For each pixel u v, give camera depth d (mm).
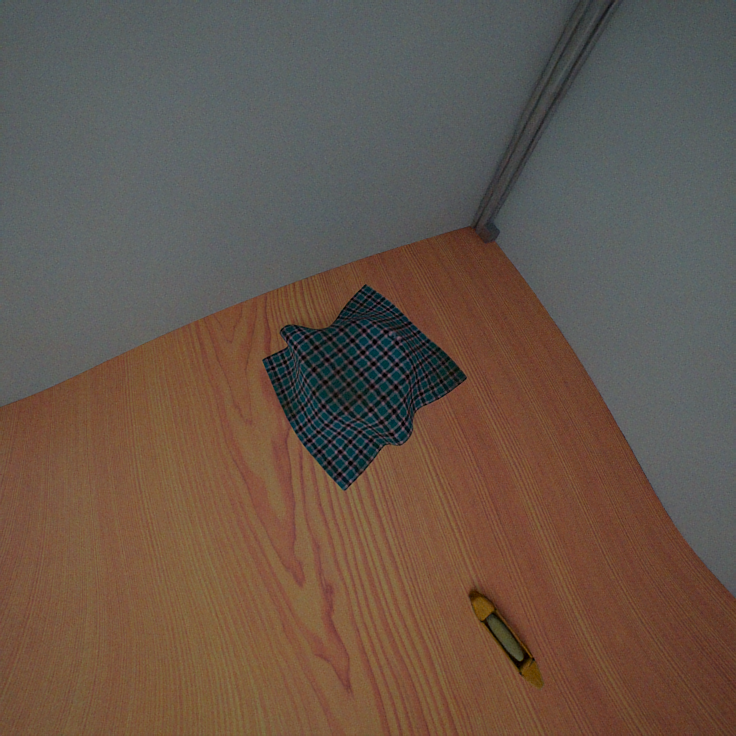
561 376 369
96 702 236
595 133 229
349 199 313
